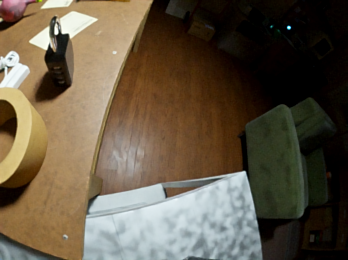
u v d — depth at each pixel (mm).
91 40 225
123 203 757
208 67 1681
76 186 145
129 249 202
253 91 1859
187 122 1282
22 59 165
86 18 242
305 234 1290
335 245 780
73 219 129
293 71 1799
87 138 170
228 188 311
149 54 1438
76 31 221
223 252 247
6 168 85
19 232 93
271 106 1919
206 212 274
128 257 195
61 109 169
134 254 201
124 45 245
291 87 2207
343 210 876
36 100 158
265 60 1832
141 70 1325
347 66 1267
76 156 157
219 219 276
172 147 1151
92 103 187
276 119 958
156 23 1713
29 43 179
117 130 1053
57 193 133
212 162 1222
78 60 203
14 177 92
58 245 108
